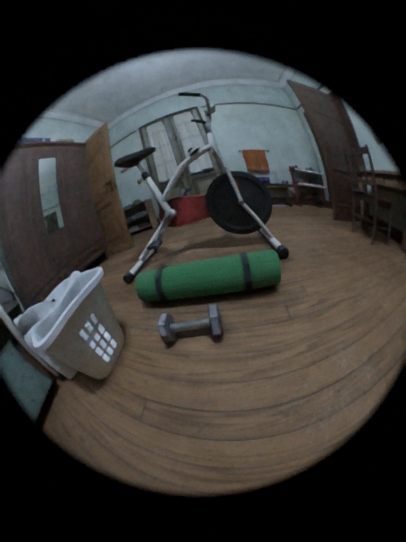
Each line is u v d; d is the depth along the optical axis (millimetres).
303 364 223
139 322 534
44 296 634
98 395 218
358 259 403
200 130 1647
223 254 874
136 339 454
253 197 732
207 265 509
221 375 289
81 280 451
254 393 215
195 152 612
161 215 898
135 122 1410
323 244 666
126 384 282
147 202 2447
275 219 1336
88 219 1293
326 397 99
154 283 538
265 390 211
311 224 1027
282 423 107
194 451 89
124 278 843
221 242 1056
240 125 1412
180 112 1334
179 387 276
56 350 150
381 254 282
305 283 467
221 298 551
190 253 1016
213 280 488
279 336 334
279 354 285
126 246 1760
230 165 2022
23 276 386
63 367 221
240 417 165
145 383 290
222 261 502
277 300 454
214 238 1172
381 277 204
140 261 1013
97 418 131
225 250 917
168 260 1012
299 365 227
